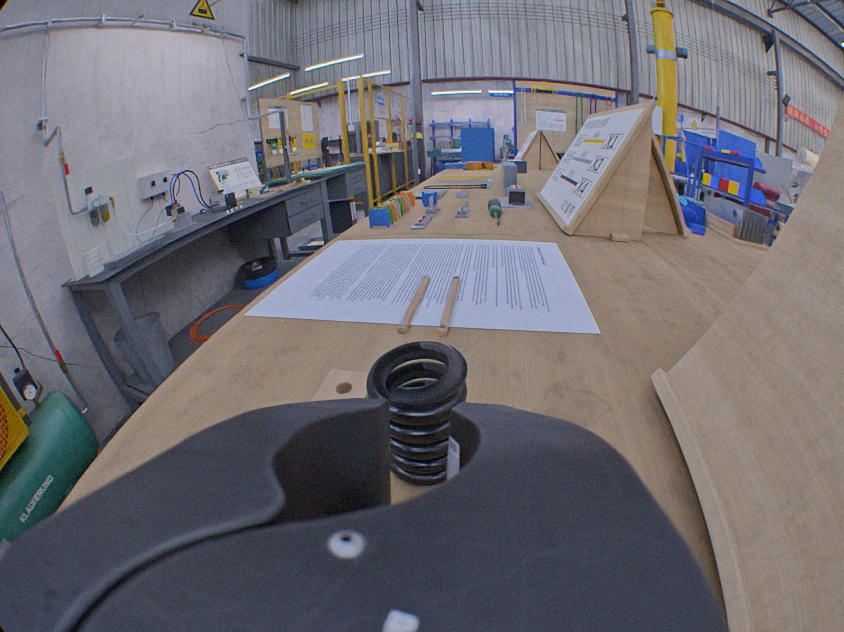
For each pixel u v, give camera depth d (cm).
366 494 7.6
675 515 13.0
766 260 14.5
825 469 5.8
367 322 34.1
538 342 29.4
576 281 40.8
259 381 26.0
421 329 32.4
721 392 15.3
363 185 307.4
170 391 24.2
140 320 119.4
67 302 81.2
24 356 55.2
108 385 106.1
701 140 373.6
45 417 49.9
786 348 11.2
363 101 398.2
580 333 30.3
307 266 50.3
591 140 67.4
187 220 117.1
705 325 29.7
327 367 27.6
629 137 46.3
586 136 73.0
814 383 8.5
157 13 76.2
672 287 38.7
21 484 29.3
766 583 5.5
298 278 46.0
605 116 64.0
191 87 130.5
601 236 59.0
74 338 85.8
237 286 209.5
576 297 36.6
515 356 27.9
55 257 71.6
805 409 8.6
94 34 46.0
